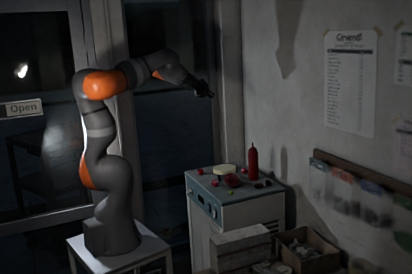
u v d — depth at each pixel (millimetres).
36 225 2197
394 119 1493
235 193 2053
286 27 2017
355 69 1634
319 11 1780
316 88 1876
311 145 1974
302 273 1770
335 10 1690
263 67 2268
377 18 1498
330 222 1927
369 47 1551
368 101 1596
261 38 2242
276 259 1946
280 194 2094
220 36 2407
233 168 2342
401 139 1478
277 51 2120
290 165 2166
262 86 2307
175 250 2682
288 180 2205
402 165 1491
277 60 2132
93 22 2087
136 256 1846
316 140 1932
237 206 2001
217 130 2625
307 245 1984
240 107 2538
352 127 1698
